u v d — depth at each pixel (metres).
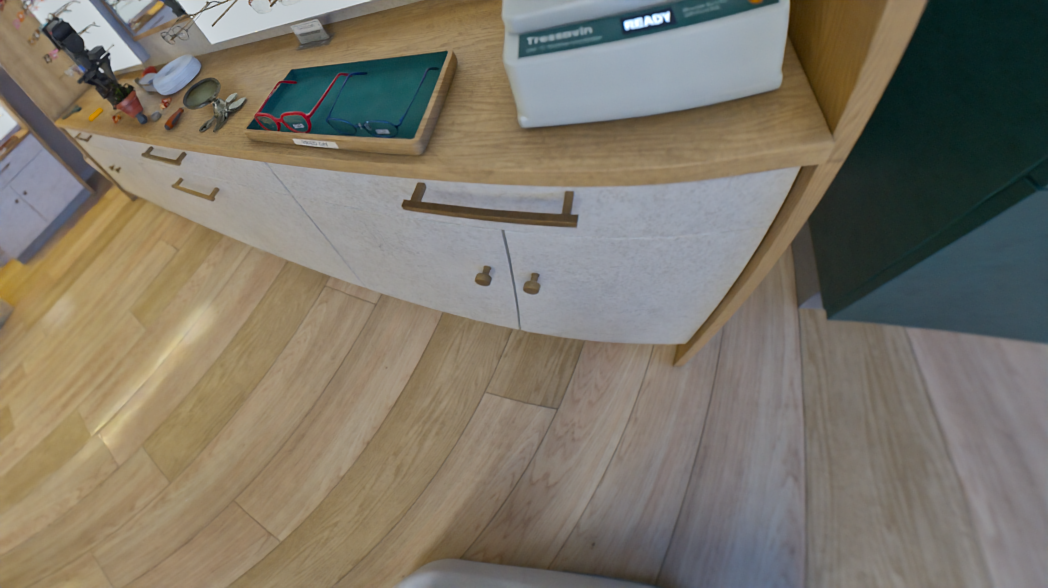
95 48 1.255
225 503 0.609
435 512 0.312
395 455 0.509
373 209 0.602
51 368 1.488
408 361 0.704
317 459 0.613
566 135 0.278
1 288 2.537
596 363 0.326
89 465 0.909
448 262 0.544
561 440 0.250
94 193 2.932
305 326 1.002
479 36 0.491
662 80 0.171
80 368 1.396
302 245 0.969
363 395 0.703
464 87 0.446
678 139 0.154
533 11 0.289
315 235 0.858
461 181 0.372
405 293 0.748
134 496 0.734
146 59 1.707
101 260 2.077
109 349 1.414
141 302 1.571
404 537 0.294
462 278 0.543
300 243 0.968
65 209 2.877
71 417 1.158
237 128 0.802
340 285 1.047
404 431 0.551
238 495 0.618
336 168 0.540
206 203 1.304
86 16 1.757
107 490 0.786
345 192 0.628
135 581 0.421
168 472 0.777
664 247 0.184
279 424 0.764
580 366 0.356
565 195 0.288
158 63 1.713
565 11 0.260
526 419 0.364
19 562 0.531
